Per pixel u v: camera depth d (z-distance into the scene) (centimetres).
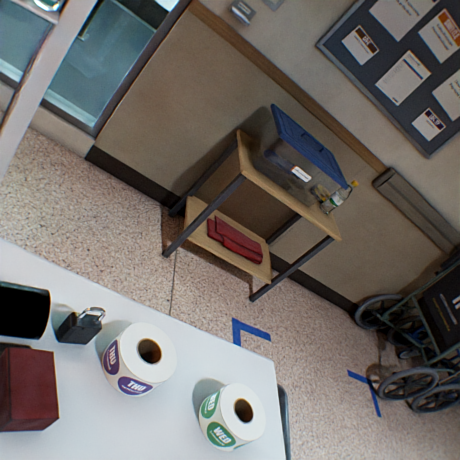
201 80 169.7
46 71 83.6
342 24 154.5
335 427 191.6
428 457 233.3
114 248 168.8
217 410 51.8
